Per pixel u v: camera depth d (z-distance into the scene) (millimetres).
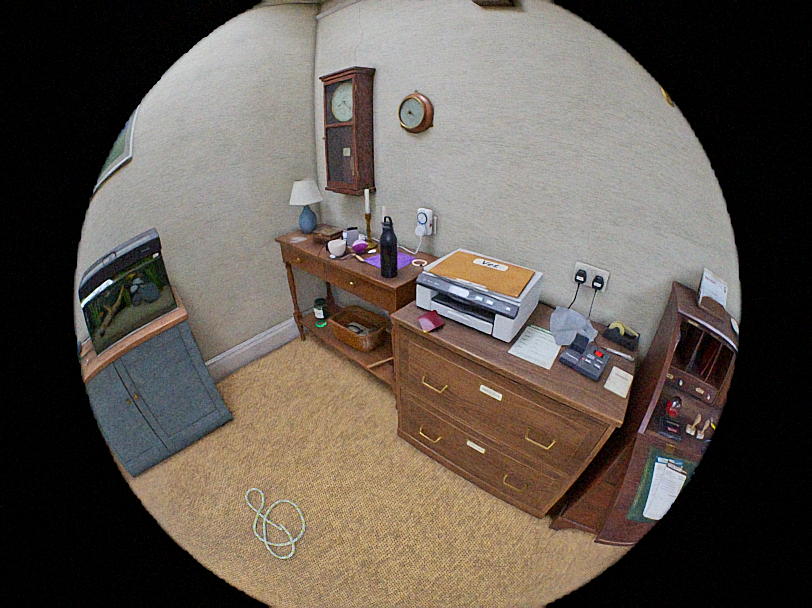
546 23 679
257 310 1963
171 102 956
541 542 956
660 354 741
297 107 1624
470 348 994
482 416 1065
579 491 953
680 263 787
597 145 857
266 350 2097
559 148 963
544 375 872
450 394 1135
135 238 1056
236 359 1911
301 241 1770
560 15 589
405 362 1243
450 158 1292
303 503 1172
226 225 1594
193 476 1162
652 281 901
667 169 692
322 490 1247
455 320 1133
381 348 1893
